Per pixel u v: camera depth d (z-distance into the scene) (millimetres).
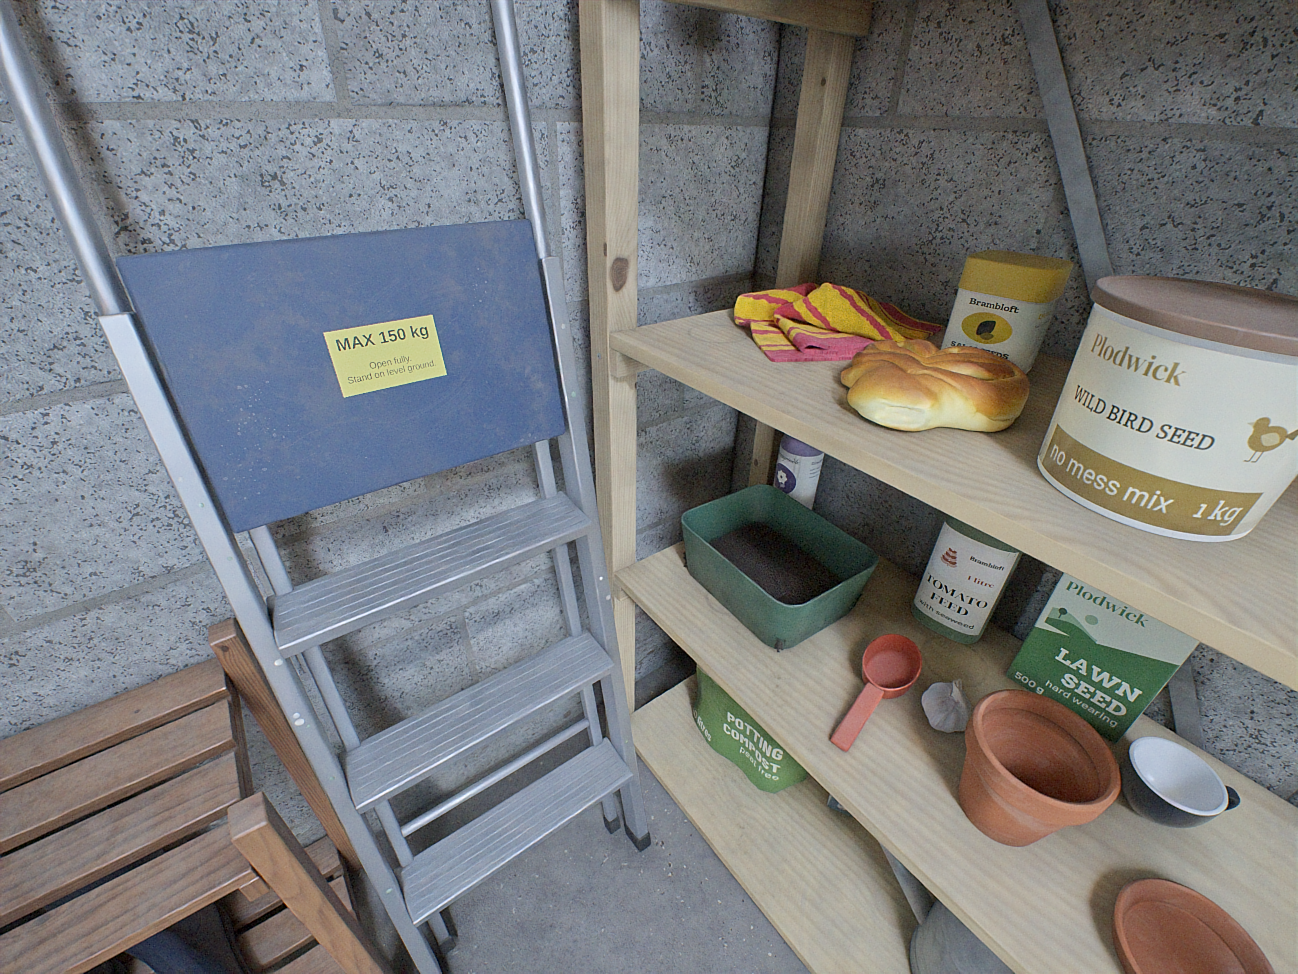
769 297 681
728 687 701
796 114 793
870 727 648
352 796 626
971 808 546
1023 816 489
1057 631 638
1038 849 533
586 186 607
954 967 654
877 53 678
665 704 1121
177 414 462
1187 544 331
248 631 523
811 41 689
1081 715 647
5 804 518
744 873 861
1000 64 581
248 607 518
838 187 778
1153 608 301
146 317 421
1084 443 355
